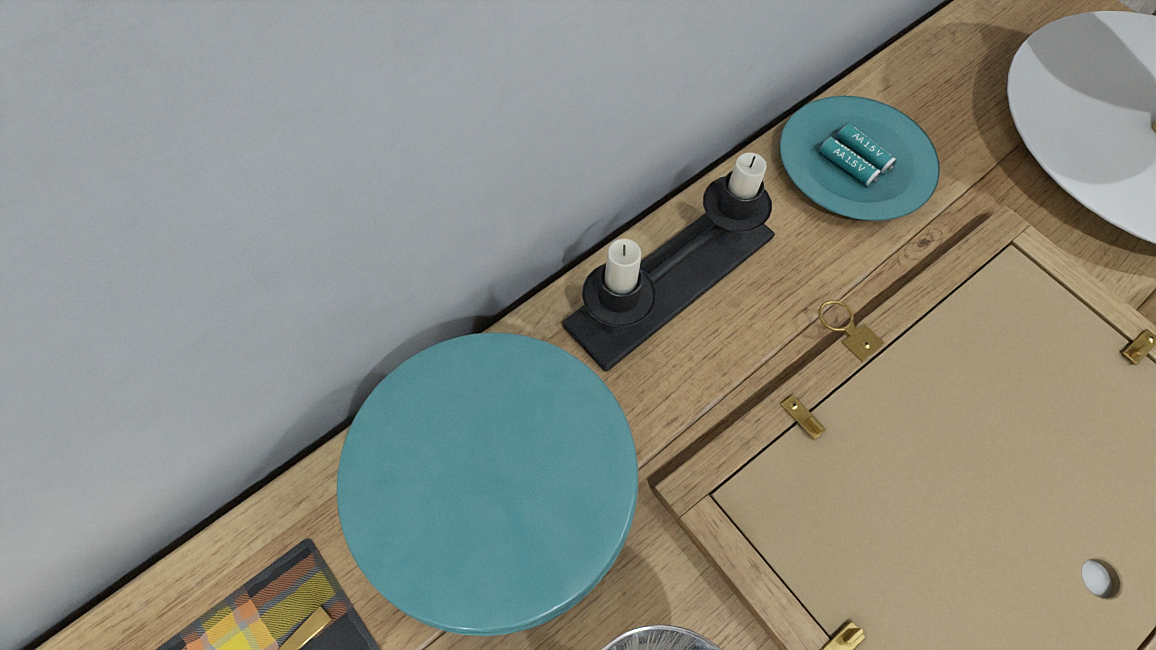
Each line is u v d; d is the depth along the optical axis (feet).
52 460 1.027
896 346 1.473
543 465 1.115
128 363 0.989
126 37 0.667
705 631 1.265
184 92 0.749
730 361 1.511
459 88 1.032
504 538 1.064
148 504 1.286
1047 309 1.512
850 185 1.703
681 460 1.411
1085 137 1.675
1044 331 1.487
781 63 1.728
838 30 1.813
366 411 1.159
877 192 1.691
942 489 1.333
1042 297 1.525
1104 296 1.520
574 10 1.074
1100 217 1.681
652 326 1.521
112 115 0.714
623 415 1.155
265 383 1.255
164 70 0.716
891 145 1.756
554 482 1.103
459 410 1.158
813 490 1.334
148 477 1.224
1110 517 1.306
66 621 1.394
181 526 1.427
